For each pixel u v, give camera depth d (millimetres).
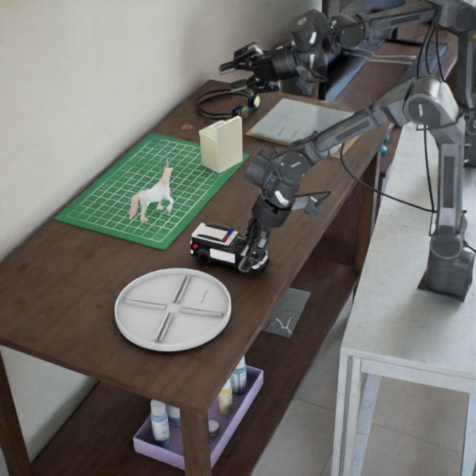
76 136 1957
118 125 2121
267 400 2148
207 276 1683
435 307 1577
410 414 2359
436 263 1577
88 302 1655
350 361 1514
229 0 2549
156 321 1586
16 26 1667
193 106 2354
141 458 2002
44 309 1640
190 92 2453
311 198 1652
